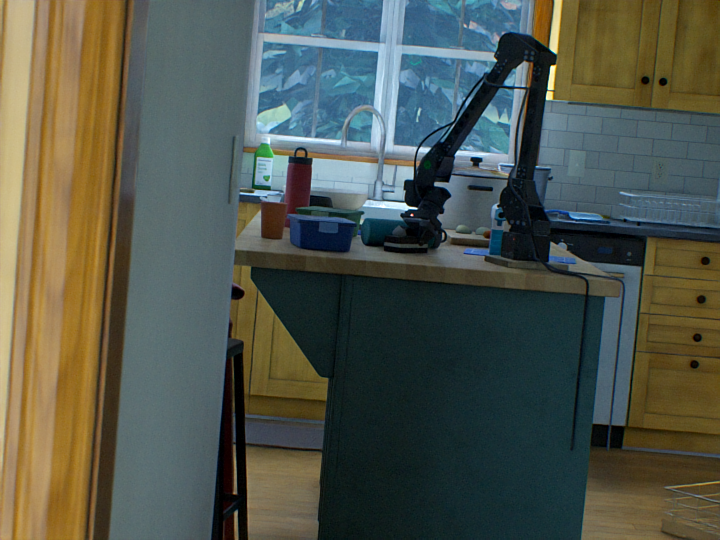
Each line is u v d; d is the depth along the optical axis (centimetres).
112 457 154.8
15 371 142.5
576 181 777.4
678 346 722.9
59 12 140.1
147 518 195.0
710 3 739.2
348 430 438.0
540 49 457.5
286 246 454.2
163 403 202.9
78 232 141.5
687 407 725.9
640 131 775.4
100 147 141.5
